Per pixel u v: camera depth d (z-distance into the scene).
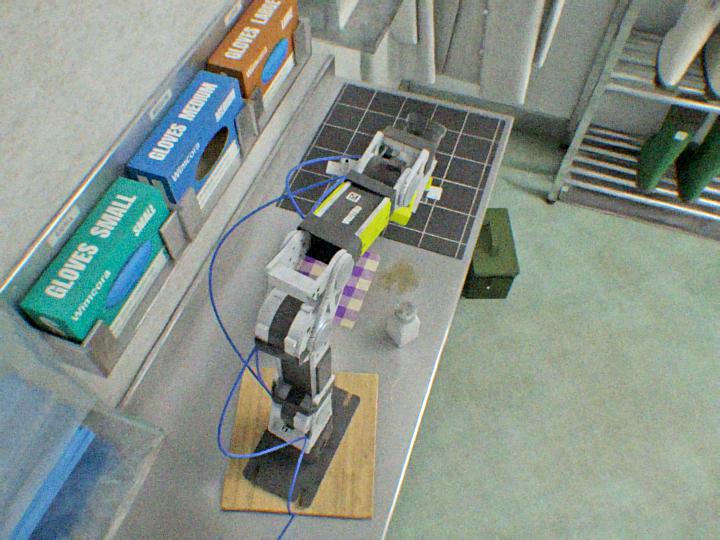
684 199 2.239
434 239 1.271
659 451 1.876
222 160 0.949
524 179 2.511
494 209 2.171
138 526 0.960
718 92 1.857
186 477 1.002
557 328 2.119
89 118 0.740
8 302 0.684
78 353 0.721
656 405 1.959
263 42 0.968
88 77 0.717
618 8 2.044
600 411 1.949
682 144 2.051
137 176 0.830
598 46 2.232
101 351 0.761
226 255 1.235
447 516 1.774
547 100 2.499
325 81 1.515
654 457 1.866
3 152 0.629
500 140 1.436
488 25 1.582
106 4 0.710
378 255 1.250
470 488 1.818
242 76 0.936
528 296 2.194
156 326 1.065
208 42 0.933
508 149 2.609
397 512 1.781
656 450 1.878
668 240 2.330
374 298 1.193
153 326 1.054
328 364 0.812
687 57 1.810
